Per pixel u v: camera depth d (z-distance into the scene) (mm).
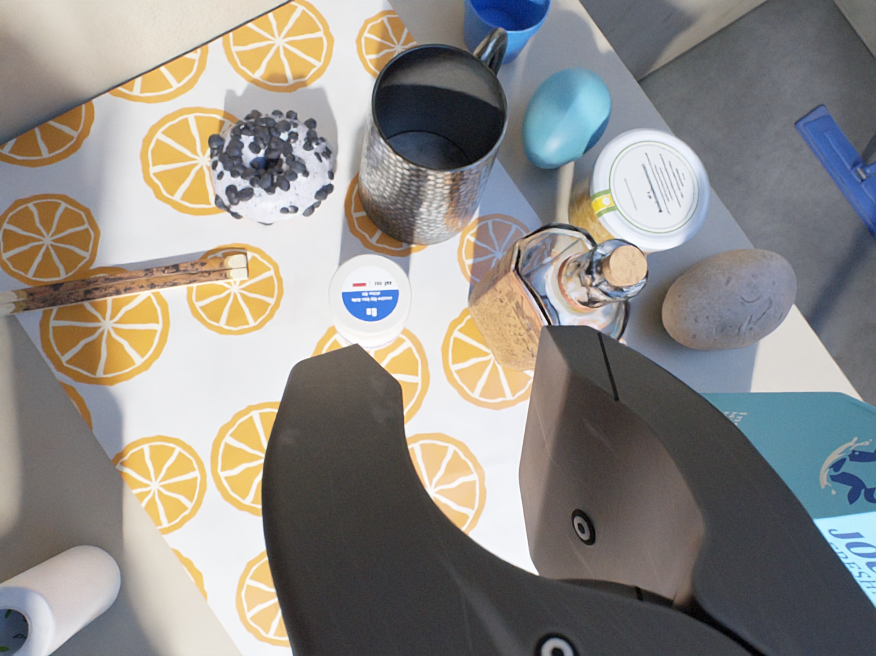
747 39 1548
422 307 400
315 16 416
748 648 68
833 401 261
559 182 432
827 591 73
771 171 1502
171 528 354
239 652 351
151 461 357
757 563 76
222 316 376
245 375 374
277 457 92
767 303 377
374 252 399
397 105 363
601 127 392
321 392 111
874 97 1592
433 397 392
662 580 96
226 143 363
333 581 72
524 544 389
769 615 70
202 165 388
